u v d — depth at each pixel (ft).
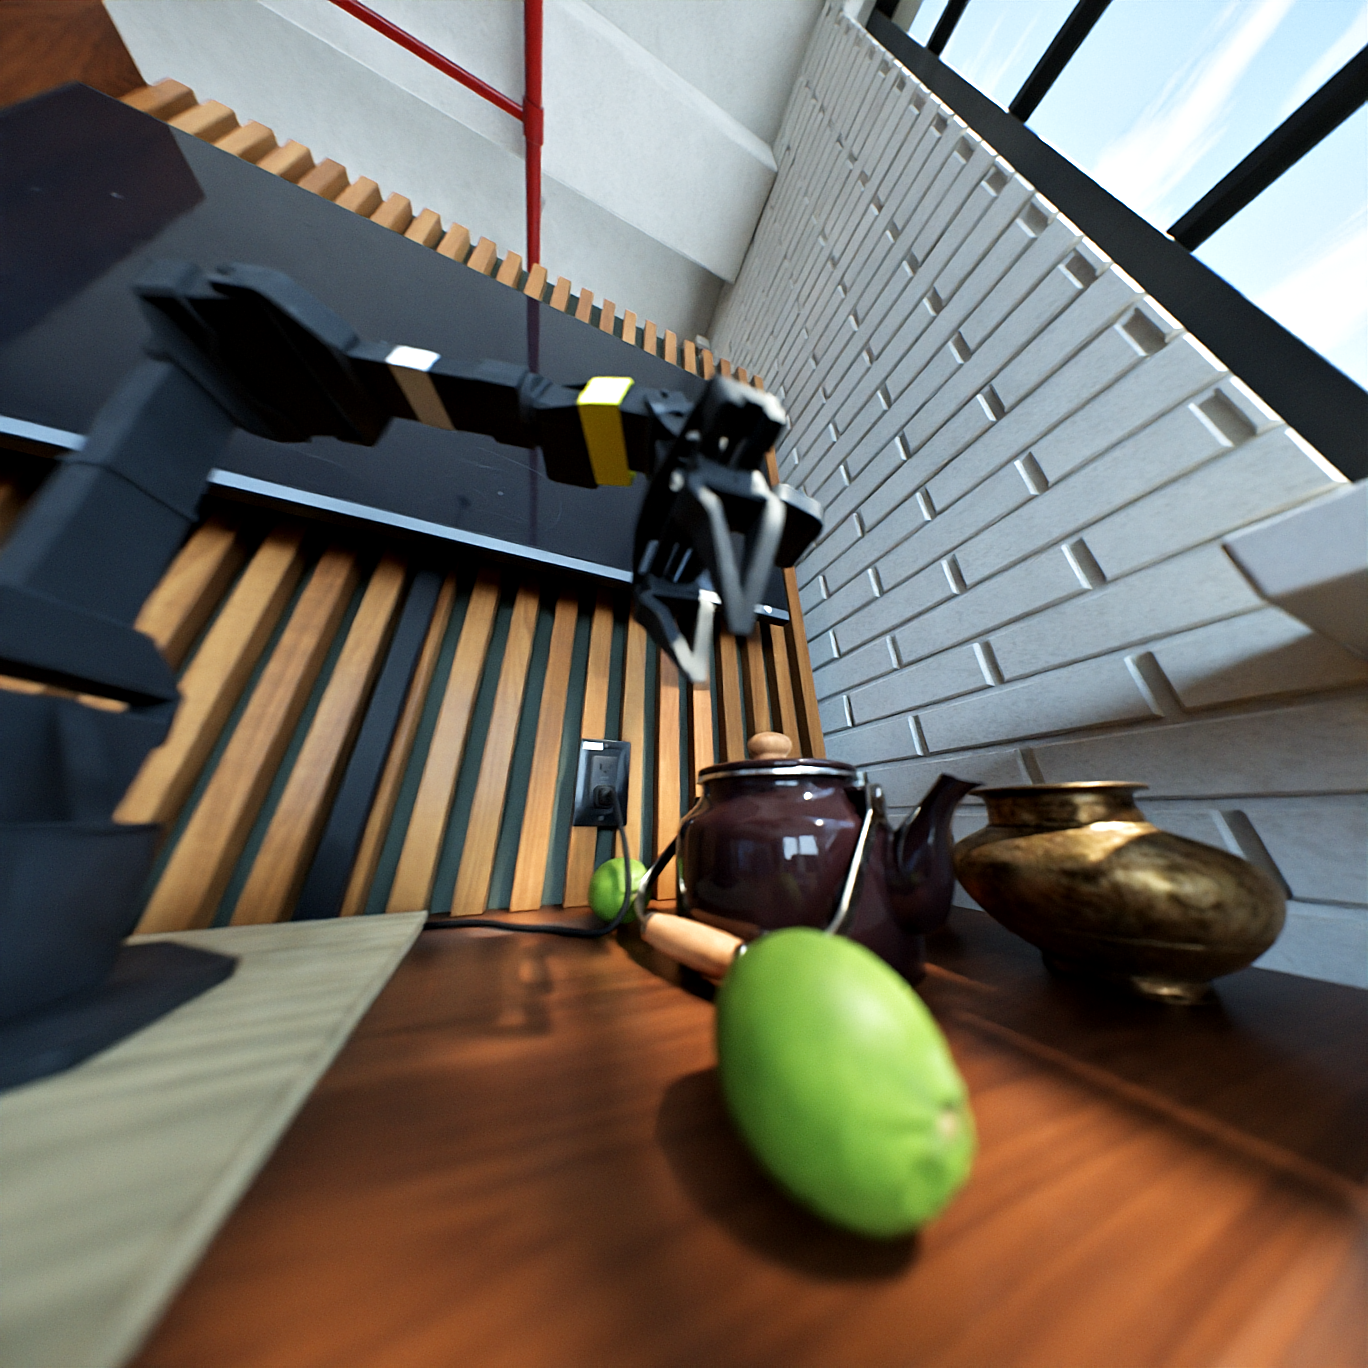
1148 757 1.045
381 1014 0.590
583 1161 0.337
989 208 1.744
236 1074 0.382
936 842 0.703
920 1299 0.240
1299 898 0.820
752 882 0.736
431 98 3.755
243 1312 0.233
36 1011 0.451
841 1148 0.253
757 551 0.528
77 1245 0.228
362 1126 0.375
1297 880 0.822
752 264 4.585
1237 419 0.998
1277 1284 0.249
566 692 1.604
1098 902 0.640
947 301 1.888
